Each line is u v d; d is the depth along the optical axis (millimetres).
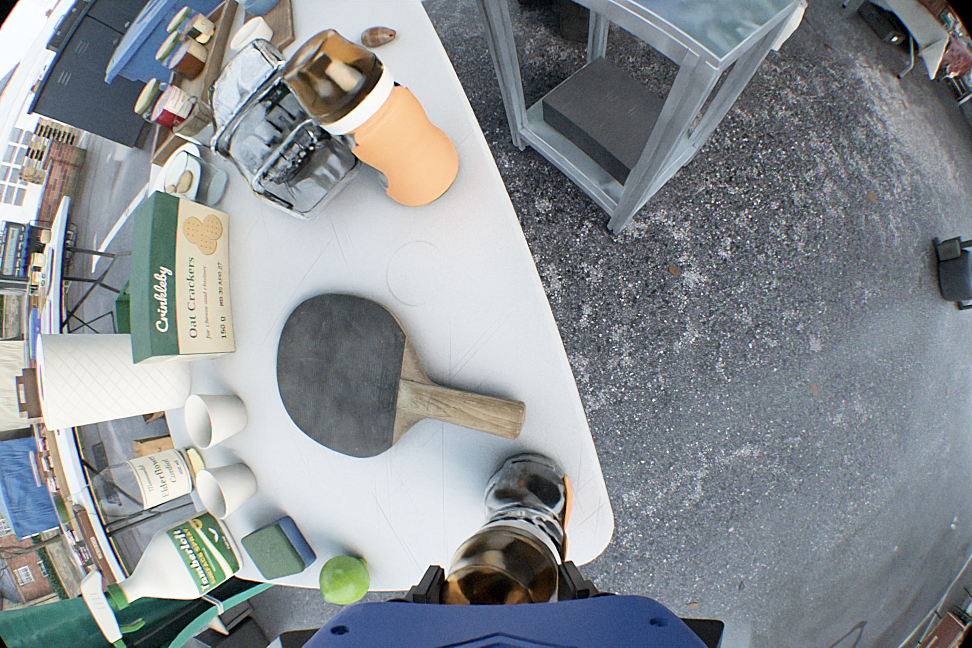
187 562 269
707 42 231
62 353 177
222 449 359
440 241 300
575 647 56
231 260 353
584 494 275
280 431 336
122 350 267
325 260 323
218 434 294
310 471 328
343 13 333
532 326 285
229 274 354
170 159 379
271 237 339
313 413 315
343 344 304
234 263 352
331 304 308
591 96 736
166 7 376
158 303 246
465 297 295
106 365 237
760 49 354
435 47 303
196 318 296
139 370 286
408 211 306
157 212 244
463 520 296
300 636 78
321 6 343
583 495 275
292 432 332
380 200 312
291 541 312
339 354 306
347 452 305
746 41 223
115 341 263
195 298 297
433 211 301
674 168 801
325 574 274
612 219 874
